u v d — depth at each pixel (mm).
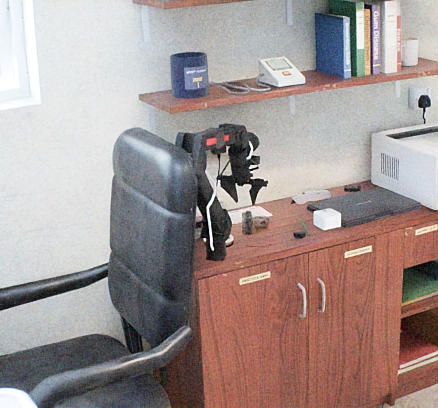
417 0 3328
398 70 3123
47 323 3001
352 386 3098
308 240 2865
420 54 3402
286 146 3237
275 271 2806
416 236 3039
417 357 3324
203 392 2817
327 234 2906
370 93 3343
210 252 2738
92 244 2998
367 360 3096
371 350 3091
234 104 3095
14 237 2865
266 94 2844
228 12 2988
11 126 2761
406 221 2996
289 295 2858
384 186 3299
